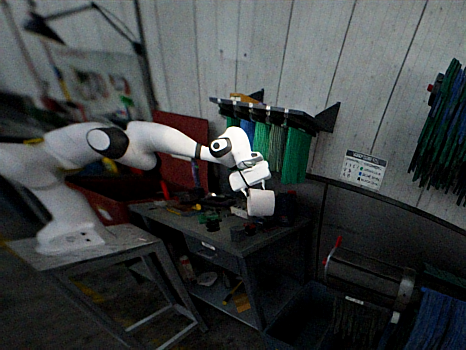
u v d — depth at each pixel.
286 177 0.664
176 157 0.554
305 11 0.342
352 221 1.074
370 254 1.209
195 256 0.937
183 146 0.284
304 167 0.763
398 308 0.629
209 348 0.692
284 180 0.660
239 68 0.429
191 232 0.411
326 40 0.444
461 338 0.619
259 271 1.116
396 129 0.773
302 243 1.050
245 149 0.422
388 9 0.382
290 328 1.013
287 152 0.585
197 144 0.328
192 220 0.449
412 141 0.815
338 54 0.497
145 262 0.413
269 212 0.604
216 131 0.591
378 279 0.581
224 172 0.755
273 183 0.873
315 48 0.459
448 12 0.391
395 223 1.092
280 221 0.751
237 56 0.391
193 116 0.495
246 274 0.570
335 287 0.606
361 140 0.798
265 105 0.417
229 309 0.741
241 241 0.527
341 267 0.552
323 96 0.622
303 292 1.122
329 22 0.393
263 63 0.448
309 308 1.300
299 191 0.931
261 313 0.741
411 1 0.363
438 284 0.661
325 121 0.649
